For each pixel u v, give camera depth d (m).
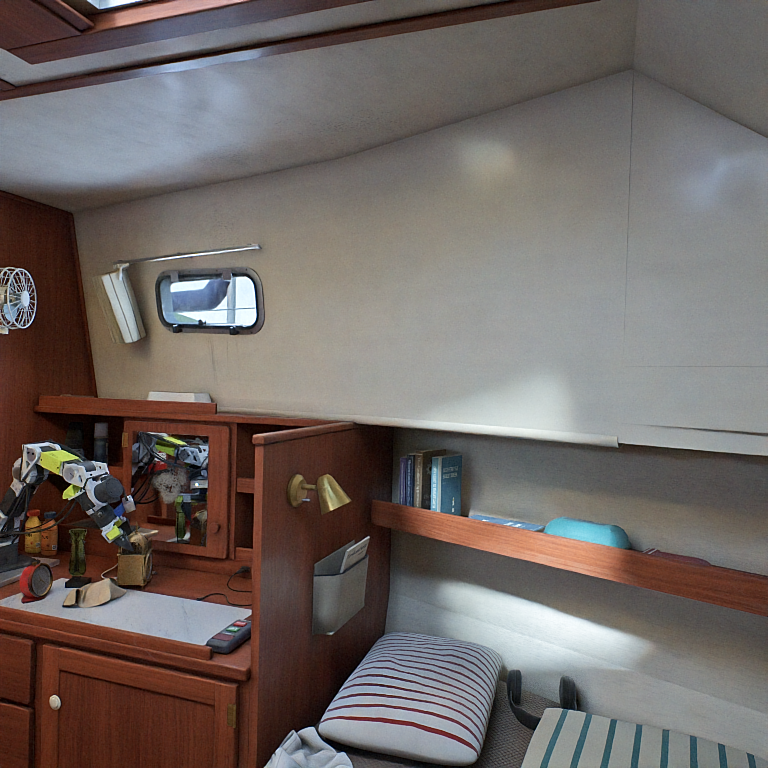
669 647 1.470
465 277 1.405
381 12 0.951
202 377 2.015
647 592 1.504
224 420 1.843
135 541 1.722
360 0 0.872
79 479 1.663
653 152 1.103
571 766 1.153
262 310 1.817
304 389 1.797
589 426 1.271
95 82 1.190
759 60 0.828
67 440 2.173
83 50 1.027
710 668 1.411
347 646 1.720
